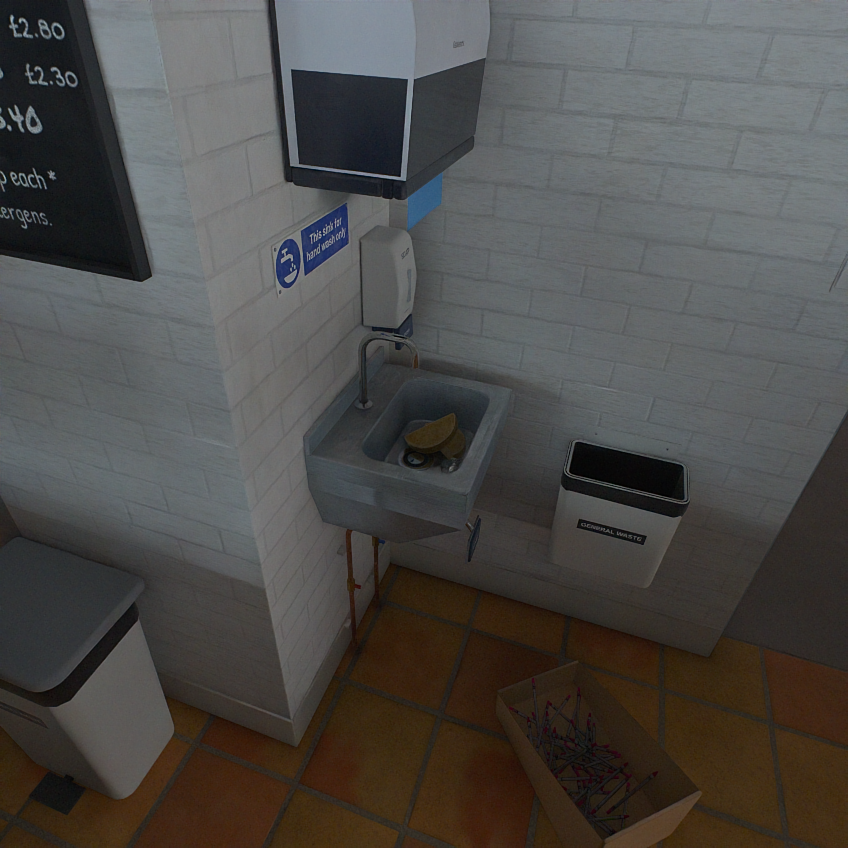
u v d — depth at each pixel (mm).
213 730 1641
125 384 997
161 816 1468
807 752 1651
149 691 1455
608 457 1564
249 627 1332
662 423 1477
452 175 1305
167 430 1030
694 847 1456
